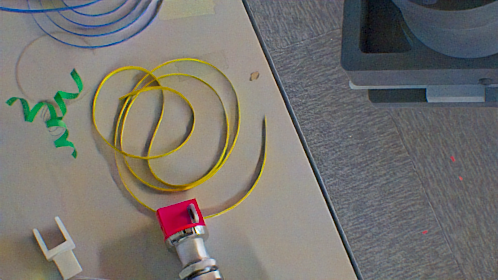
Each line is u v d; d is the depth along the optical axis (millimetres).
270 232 695
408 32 391
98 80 736
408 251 1617
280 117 726
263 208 702
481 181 1659
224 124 724
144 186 707
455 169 1667
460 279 1600
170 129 722
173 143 719
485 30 356
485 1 330
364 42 406
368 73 395
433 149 1679
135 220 698
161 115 723
